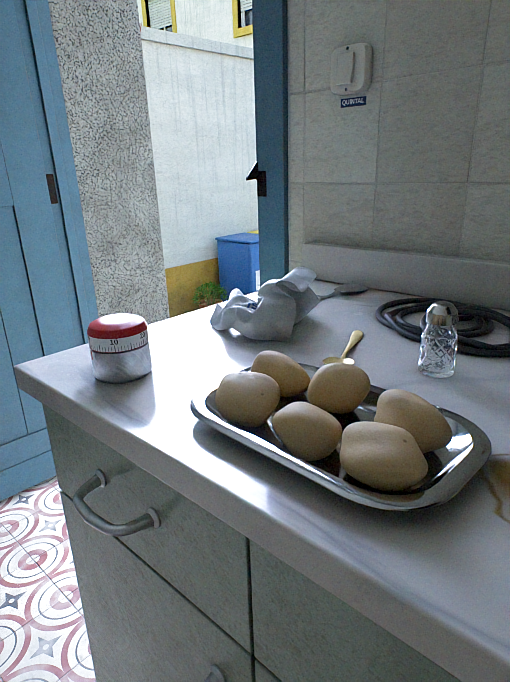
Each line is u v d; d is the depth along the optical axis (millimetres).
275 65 869
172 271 3347
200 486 357
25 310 1616
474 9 654
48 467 1774
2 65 1413
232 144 3502
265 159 941
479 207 715
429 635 247
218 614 438
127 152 1827
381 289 822
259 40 877
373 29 748
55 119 1581
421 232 783
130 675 646
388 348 576
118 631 632
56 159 1609
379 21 739
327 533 296
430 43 700
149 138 1882
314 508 317
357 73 760
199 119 3246
